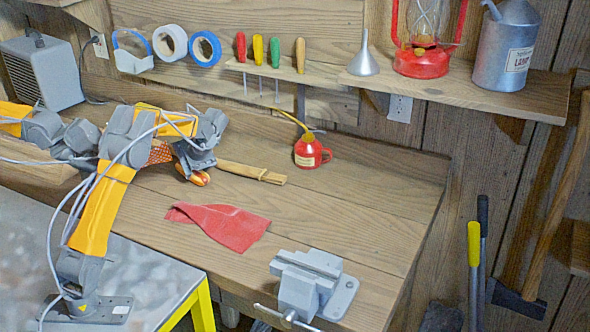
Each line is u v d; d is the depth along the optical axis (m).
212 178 1.493
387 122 1.452
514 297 1.447
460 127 1.349
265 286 1.126
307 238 1.258
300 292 0.981
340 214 1.335
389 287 1.114
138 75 1.843
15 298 1.103
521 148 1.297
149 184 1.475
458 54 1.253
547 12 1.111
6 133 1.761
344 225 1.297
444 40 1.253
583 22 1.087
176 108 1.815
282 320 0.981
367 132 1.503
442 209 1.512
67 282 1.033
